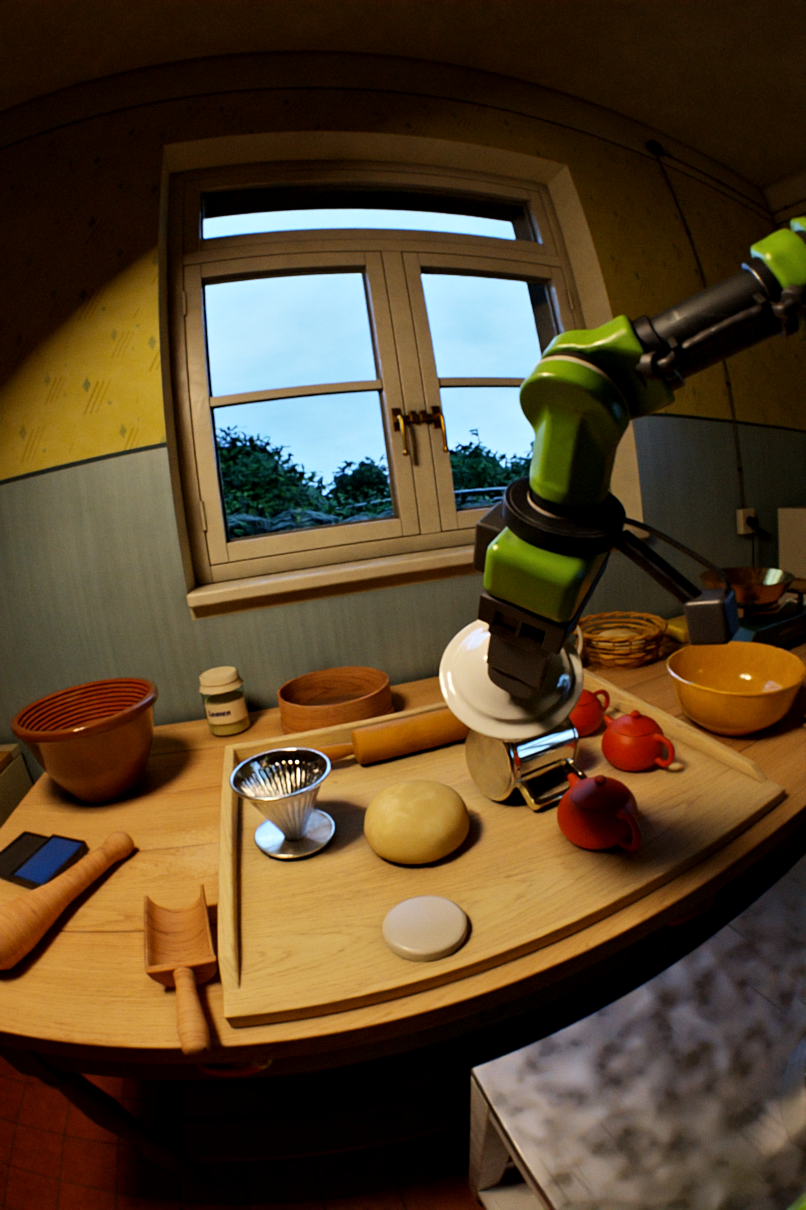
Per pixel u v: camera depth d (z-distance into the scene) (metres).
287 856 0.492
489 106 0.949
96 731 0.600
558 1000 0.726
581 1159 0.143
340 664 1.089
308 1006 0.296
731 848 0.390
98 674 0.966
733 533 1.333
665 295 1.163
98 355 0.868
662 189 1.116
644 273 1.136
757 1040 0.181
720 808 0.437
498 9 0.607
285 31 0.693
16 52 0.386
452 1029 0.385
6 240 0.740
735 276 0.134
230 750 0.714
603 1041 0.249
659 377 0.166
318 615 1.062
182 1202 0.319
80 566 0.928
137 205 0.816
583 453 0.210
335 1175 0.448
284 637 1.052
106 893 0.453
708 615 0.200
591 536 0.225
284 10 0.598
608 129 1.040
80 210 0.779
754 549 1.372
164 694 1.007
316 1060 0.354
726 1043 0.195
